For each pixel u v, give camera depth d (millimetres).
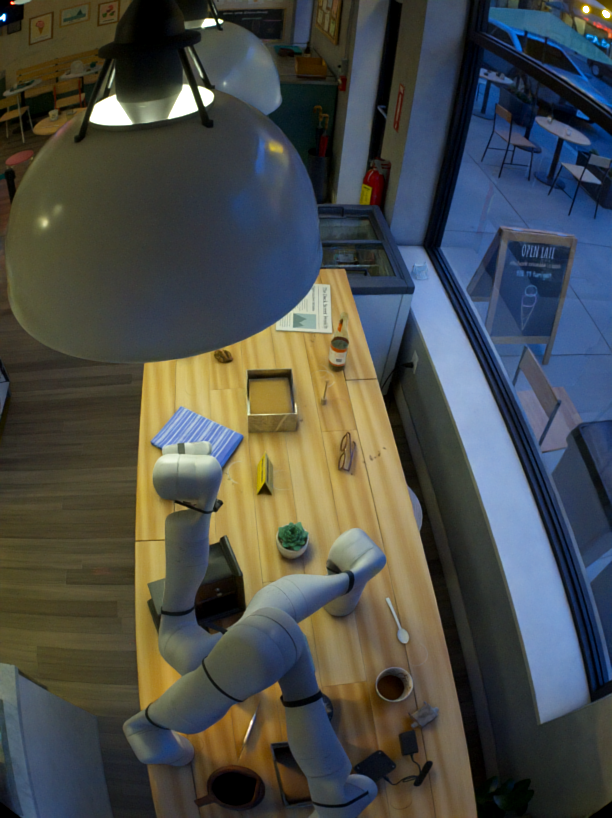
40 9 4949
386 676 1233
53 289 687
